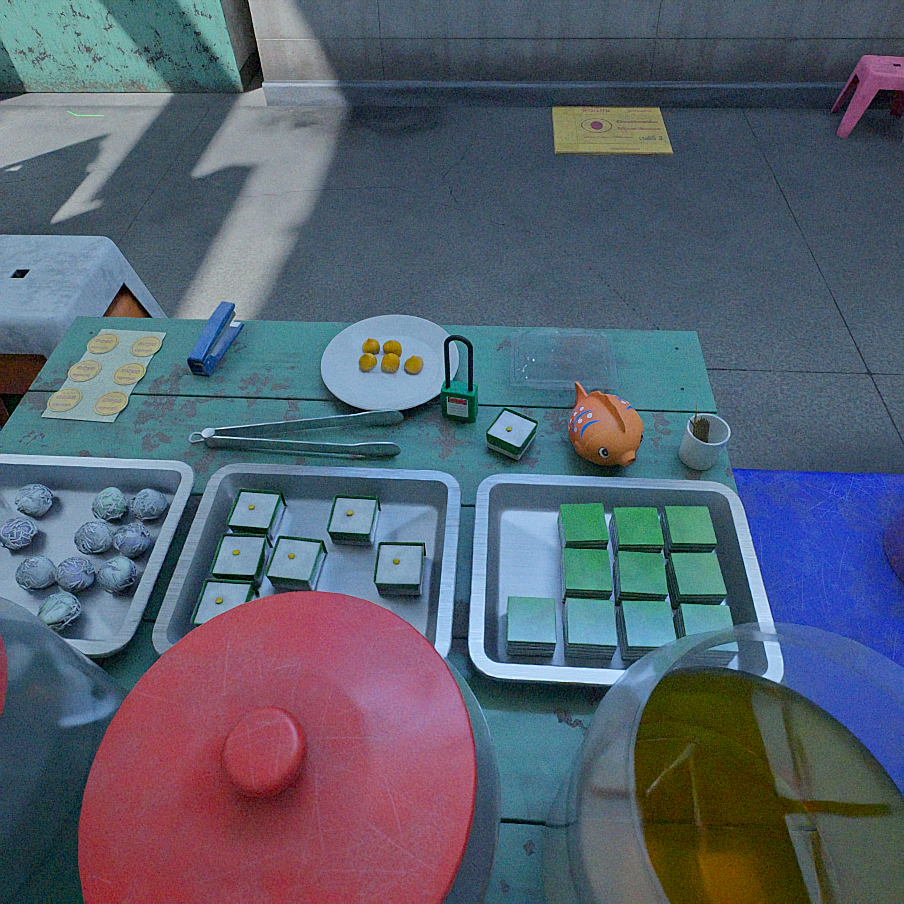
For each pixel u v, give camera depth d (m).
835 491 0.809
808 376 1.894
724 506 0.635
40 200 2.625
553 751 0.524
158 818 0.258
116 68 3.174
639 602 0.566
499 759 0.521
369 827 0.253
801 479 0.821
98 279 1.195
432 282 2.220
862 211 2.435
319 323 0.867
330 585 0.617
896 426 1.767
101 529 0.639
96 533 0.636
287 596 0.324
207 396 0.789
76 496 0.691
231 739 0.249
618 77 2.972
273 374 0.808
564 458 0.714
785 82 2.933
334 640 0.304
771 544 0.763
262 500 0.651
